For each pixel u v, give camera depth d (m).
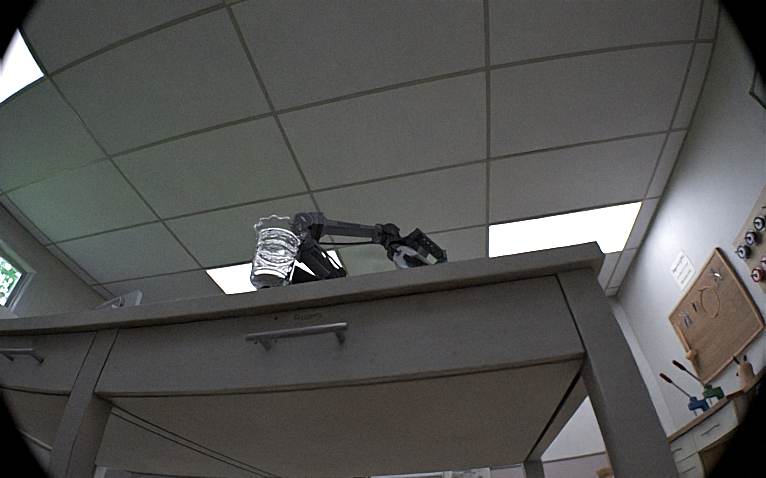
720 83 1.745
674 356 2.602
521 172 2.381
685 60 1.789
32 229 2.682
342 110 2.038
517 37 1.751
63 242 2.801
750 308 1.723
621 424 0.401
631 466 0.367
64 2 1.502
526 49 1.795
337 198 2.519
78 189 2.395
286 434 0.740
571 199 2.563
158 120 2.042
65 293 2.998
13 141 2.061
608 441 0.423
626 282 3.294
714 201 1.995
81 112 1.967
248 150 2.219
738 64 1.549
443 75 1.896
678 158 2.285
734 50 1.546
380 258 3.014
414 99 1.997
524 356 0.490
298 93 1.958
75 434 0.534
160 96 1.933
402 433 0.740
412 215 2.654
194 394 0.574
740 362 1.607
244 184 2.414
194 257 2.964
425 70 1.879
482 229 2.776
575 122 2.105
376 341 0.554
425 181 2.423
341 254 2.967
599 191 2.509
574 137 2.182
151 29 1.663
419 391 0.552
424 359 0.519
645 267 2.926
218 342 0.614
